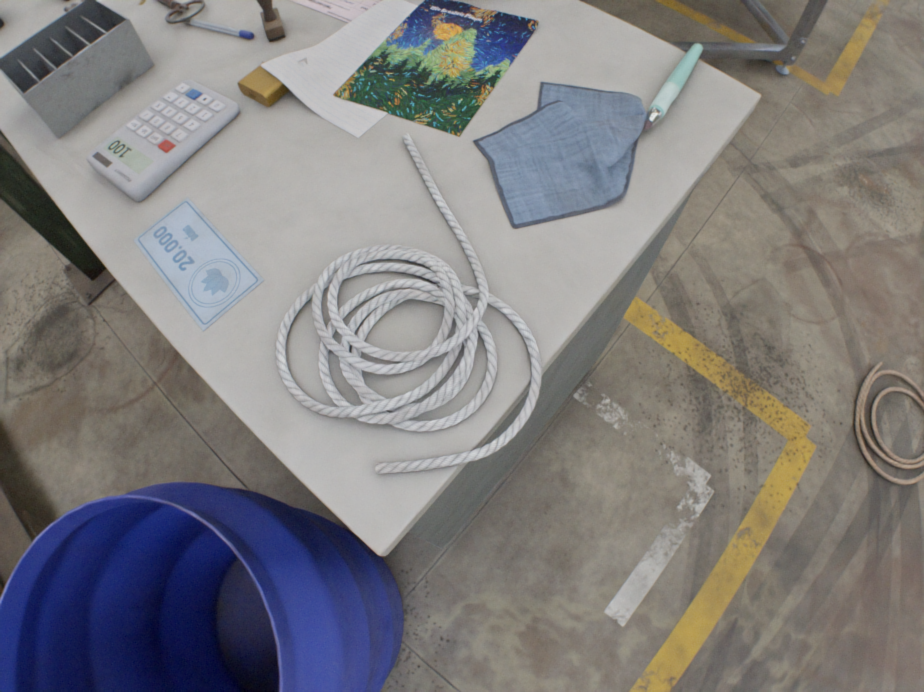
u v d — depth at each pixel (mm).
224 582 994
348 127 489
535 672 932
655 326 1228
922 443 1093
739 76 1616
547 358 391
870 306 1250
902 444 1094
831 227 1355
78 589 578
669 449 1109
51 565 510
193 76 534
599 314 619
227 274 423
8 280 1312
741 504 1055
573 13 569
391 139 482
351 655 537
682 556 1016
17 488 1067
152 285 421
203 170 473
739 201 1386
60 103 481
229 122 499
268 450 1115
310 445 365
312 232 439
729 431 1122
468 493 694
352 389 382
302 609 486
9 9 647
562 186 455
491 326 402
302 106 505
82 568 581
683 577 999
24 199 990
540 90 508
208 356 393
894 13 1888
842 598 960
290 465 359
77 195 467
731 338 1214
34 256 1344
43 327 1246
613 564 1014
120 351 1214
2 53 594
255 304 412
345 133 487
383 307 401
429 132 485
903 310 1245
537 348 386
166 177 468
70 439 1120
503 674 932
